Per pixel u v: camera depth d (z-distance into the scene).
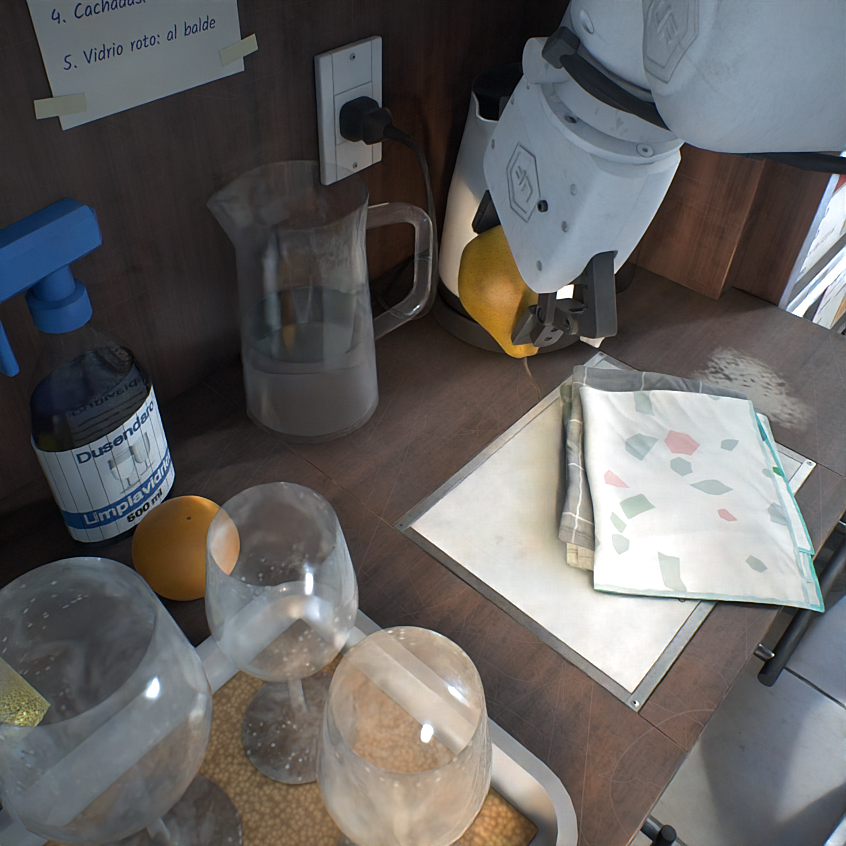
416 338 0.779
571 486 0.610
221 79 0.591
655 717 0.499
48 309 0.463
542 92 0.363
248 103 0.620
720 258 0.808
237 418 0.692
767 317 0.814
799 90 0.214
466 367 0.748
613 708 0.503
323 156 0.699
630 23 0.301
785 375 0.747
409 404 0.708
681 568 0.574
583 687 0.513
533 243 0.417
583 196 0.367
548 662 0.526
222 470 0.647
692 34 0.220
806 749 1.368
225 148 0.624
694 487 0.620
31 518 0.607
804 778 1.332
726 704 1.426
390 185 0.798
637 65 0.312
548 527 0.610
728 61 0.213
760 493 0.616
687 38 0.222
